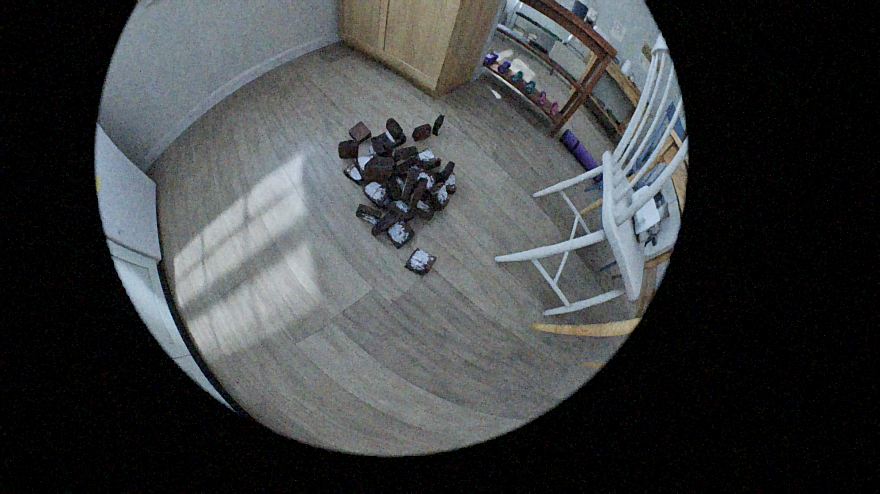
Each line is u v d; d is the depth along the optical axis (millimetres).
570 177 790
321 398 184
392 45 904
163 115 490
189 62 505
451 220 619
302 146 724
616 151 261
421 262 508
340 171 682
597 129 1294
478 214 637
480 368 284
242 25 658
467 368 293
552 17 535
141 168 398
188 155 605
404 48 860
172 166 542
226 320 277
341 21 1057
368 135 766
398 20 765
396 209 560
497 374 249
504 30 856
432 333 391
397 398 221
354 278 485
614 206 184
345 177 671
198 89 663
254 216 537
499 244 573
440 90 926
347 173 660
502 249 561
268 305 374
